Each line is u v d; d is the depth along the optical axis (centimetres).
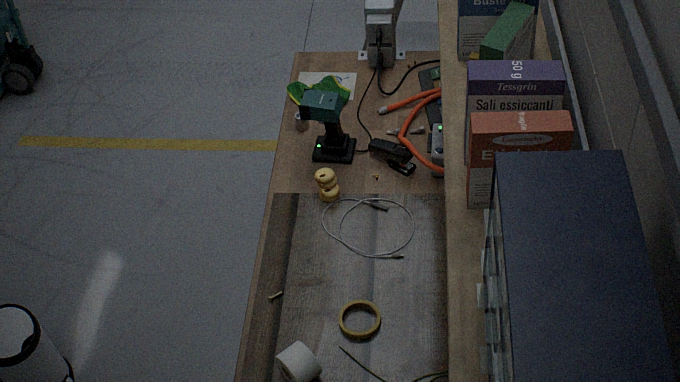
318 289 170.7
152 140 343.1
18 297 273.6
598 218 83.6
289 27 407.9
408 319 163.0
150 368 249.5
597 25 131.1
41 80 382.7
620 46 115.4
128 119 355.4
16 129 352.8
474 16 141.5
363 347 157.9
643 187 102.0
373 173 199.1
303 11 419.1
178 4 432.0
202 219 304.6
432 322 162.0
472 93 115.9
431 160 192.8
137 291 276.4
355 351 157.1
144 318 266.6
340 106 195.9
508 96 115.8
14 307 230.3
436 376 150.7
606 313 73.5
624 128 113.2
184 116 355.4
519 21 132.2
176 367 249.9
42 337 227.8
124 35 410.7
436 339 158.4
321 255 178.5
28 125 354.8
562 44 153.8
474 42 145.3
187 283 279.2
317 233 183.9
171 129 348.6
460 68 146.5
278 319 164.5
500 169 90.7
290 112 219.7
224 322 264.9
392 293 168.8
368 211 188.7
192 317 266.8
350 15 413.7
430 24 270.3
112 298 273.8
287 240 182.6
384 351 156.8
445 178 124.2
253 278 173.9
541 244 81.4
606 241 80.9
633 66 92.7
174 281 280.1
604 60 126.3
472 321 102.2
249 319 164.8
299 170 201.2
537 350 70.9
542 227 83.3
